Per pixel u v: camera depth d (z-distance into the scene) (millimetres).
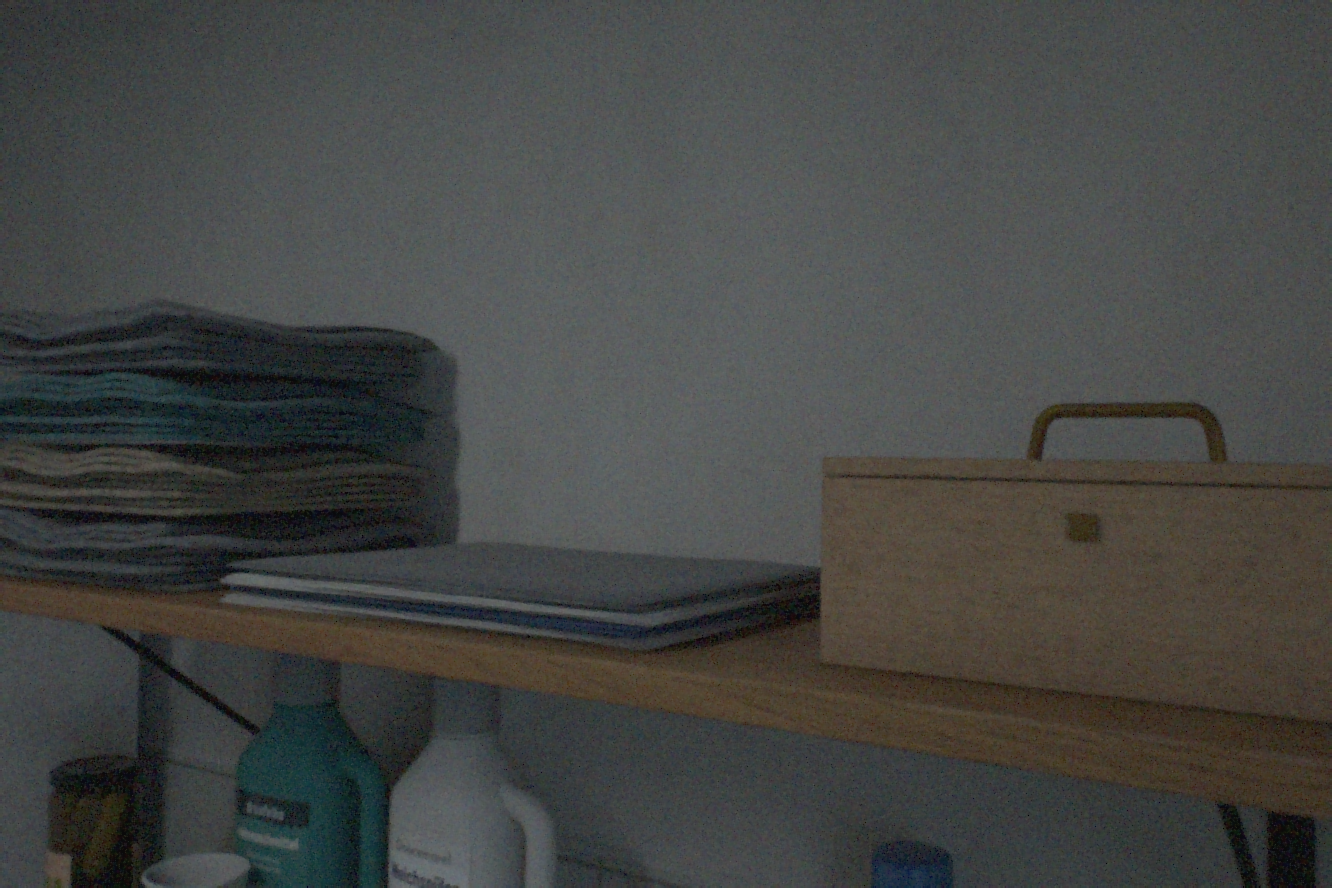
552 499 1023
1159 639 533
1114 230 772
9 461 980
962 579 580
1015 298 806
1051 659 557
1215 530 522
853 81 874
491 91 1066
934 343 837
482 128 1072
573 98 1015
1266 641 512
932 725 521
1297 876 708
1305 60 715
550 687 637
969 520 578
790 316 899
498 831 879
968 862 820
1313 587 503
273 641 760
